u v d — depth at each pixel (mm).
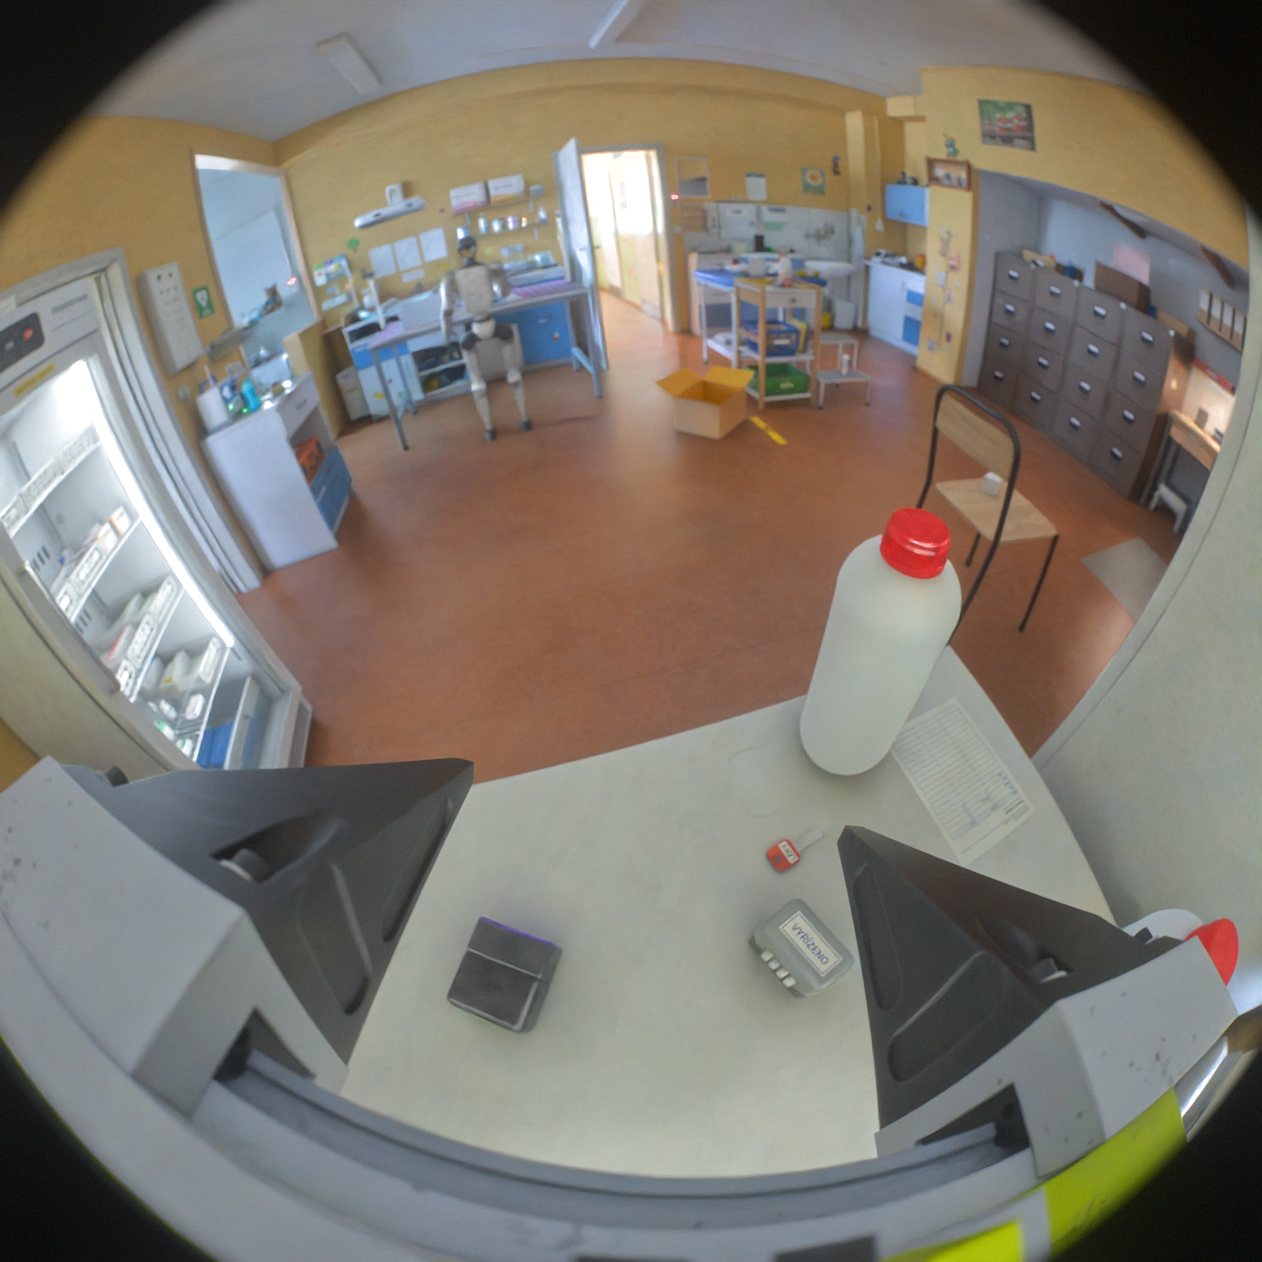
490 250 3480
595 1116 234
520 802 419
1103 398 2004
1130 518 1970
